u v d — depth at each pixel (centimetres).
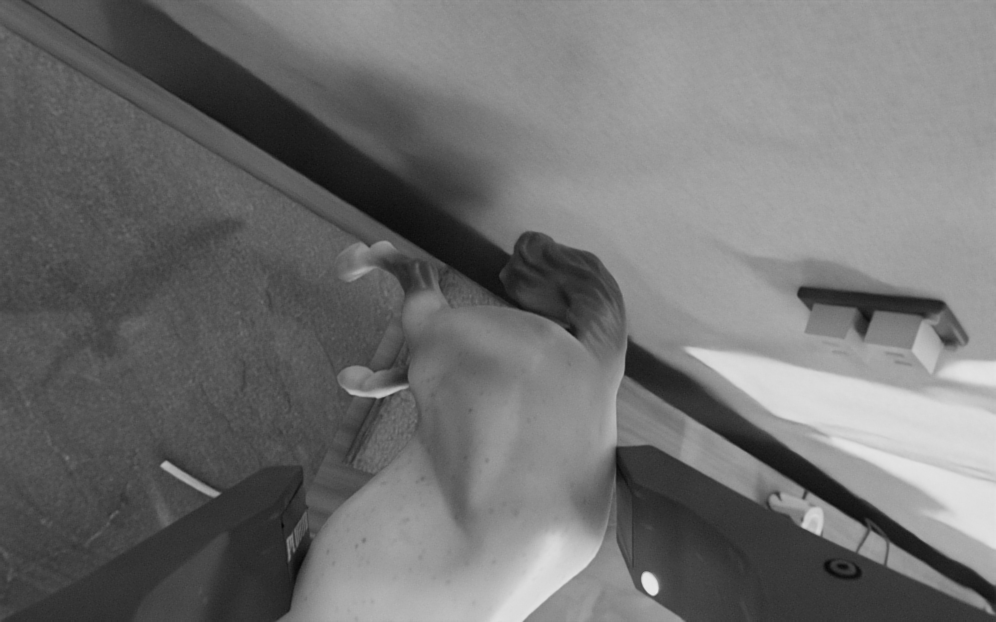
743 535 11.4
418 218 64.2
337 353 42.8
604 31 24.7
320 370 42.3
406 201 60.1
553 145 35.8
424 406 15.2
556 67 28.4
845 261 33.8
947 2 17.4
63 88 32.3
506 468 13.0
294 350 41.0
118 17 46.9
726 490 13.1
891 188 26.2
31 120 31.7
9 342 32.4
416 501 13.6
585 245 49.7
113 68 33.6
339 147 53.3
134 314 35.5
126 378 35.7
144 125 34.5
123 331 35.3
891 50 19.7
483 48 29.5
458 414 14.2
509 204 48.3
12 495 33.3
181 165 35.8
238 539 12.7
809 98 23.3
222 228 37.5
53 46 32.0
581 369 14.8
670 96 26.8
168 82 57.2
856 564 10.4
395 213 66.4
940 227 27.2
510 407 13.6
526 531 13.0
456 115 37.6
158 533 12.4
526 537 13.1
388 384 21.6
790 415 75.8
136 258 35.2
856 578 10.0
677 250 42.5
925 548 149.7
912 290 33.6
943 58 19.1
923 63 19.6
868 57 20.3
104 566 11.3
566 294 18.2
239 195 37.9
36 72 31.6
